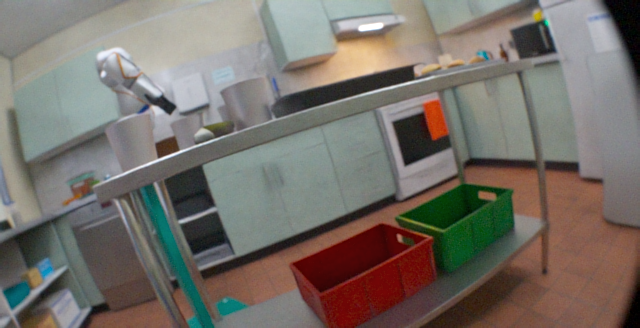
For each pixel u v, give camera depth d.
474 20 2.454
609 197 1.008
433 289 0.947
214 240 2.839
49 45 2.255
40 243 1.870
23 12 1.610
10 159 1.997
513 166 2.464
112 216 2.063
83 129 2.192
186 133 1.037
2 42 1.752
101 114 2.228
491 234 1.040
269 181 2.345
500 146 2.477
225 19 2.737
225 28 2.746
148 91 0.945
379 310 0.924
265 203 2.394
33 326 1.302
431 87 0.742
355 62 3.109
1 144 1.871
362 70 3.136
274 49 2.839
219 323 1.168
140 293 2.169
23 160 2.241
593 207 1.236
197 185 2.794
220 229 2.878
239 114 0.802
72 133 2.165
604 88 0.882
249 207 2.365
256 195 2.372
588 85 1.290
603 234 0.988
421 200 2.573
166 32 2.600
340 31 2.613
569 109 1.621
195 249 2.796
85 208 2.002
